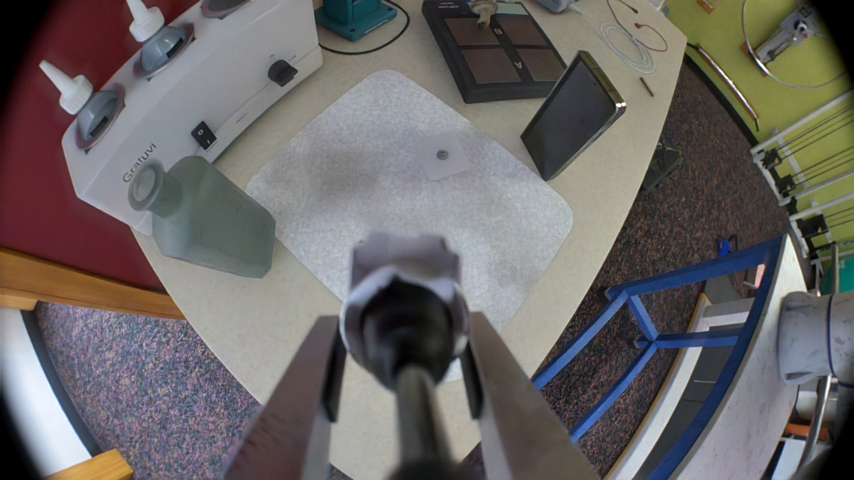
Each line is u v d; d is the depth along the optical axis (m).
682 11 1.546
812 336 0.264
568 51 0.439
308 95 0.357
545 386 1.150
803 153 1.375
